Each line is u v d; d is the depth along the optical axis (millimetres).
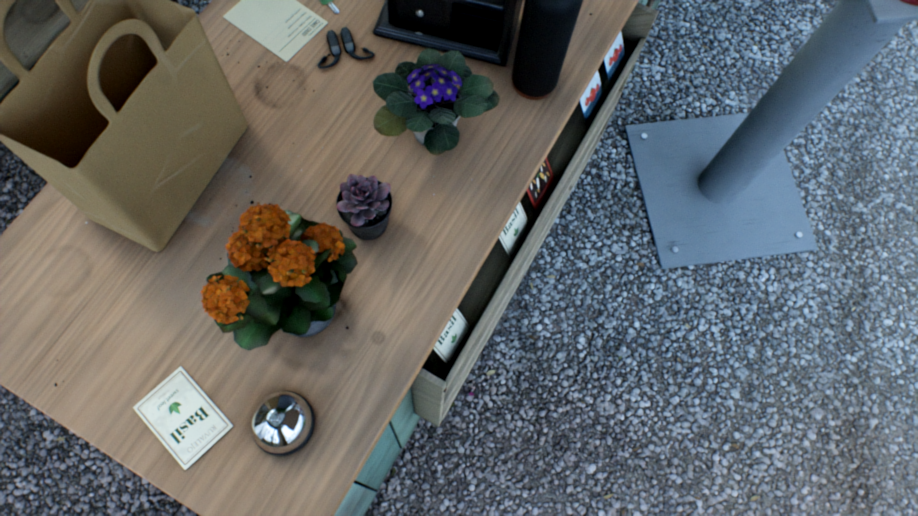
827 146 2180
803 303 1982
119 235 1003
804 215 2070
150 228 942
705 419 1853
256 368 940
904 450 1842
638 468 1801
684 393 1872
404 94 982
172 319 961
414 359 952
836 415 1870
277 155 1061
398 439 1536
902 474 1819
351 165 1059
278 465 895
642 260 2012
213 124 980
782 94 1604
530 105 1110
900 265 2039
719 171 1957
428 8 1083
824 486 1800
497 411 1840
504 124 1095
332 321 968
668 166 2116
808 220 2080
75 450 1762
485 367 1882
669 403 1863
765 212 2069
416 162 1065
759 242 2032
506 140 1085
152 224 944
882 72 2293
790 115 1626
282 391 907
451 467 1785
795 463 1816
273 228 706
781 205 2080
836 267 2027
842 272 2020
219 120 990
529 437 1820
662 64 2272
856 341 1945
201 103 929
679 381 1887
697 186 2094
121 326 954
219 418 912
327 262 809
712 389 1880
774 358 1922
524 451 1801
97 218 979
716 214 2061
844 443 1840
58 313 958
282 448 873
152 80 812
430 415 1428
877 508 1782
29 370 928
